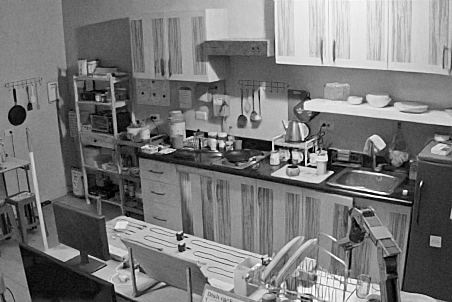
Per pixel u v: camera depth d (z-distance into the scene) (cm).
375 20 320.0
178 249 272.5
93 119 526.6
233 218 405.7
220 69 426.3
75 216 250.2
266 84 420.7
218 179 404.0
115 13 501.7
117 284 239.9
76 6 534.4
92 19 524.2
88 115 562.6
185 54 422.0
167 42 430.0
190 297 206.1
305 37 354.0
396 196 321.9
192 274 209.0
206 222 424.3
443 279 308.2
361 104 366.9
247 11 411.9
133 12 486.7
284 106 416.3
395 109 346.3
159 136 482.9
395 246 173.8
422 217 307.3
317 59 353.2
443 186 294.0
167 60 435.4
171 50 429.7
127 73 512.6
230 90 443.9
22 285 387.8
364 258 344.4
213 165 404.5
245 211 396.5
